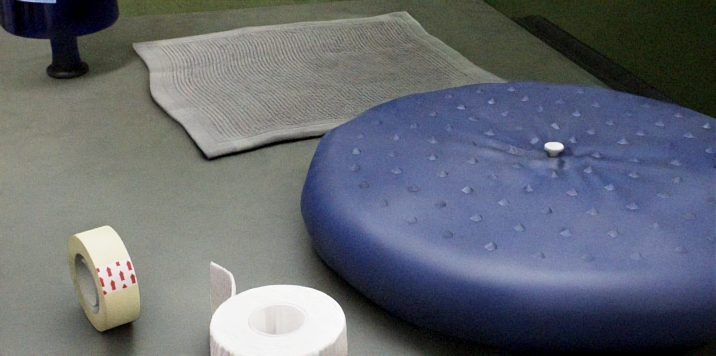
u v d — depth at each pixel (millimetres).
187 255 611
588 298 481
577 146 630
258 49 972
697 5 1390
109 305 509
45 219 655
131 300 516
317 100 843
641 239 519
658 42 1399
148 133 789
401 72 907
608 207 551
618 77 1036
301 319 465
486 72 898
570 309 481
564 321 482
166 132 791
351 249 539
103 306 512
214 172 722
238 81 886
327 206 567
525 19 1240
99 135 786
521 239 519
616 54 1389
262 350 434
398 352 517
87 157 746
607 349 492
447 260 505
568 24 1347
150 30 1047
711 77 1451
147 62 932
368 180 586
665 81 1432
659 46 1402
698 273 491
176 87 867
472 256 506
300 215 659
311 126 786
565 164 605
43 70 930
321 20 1080
